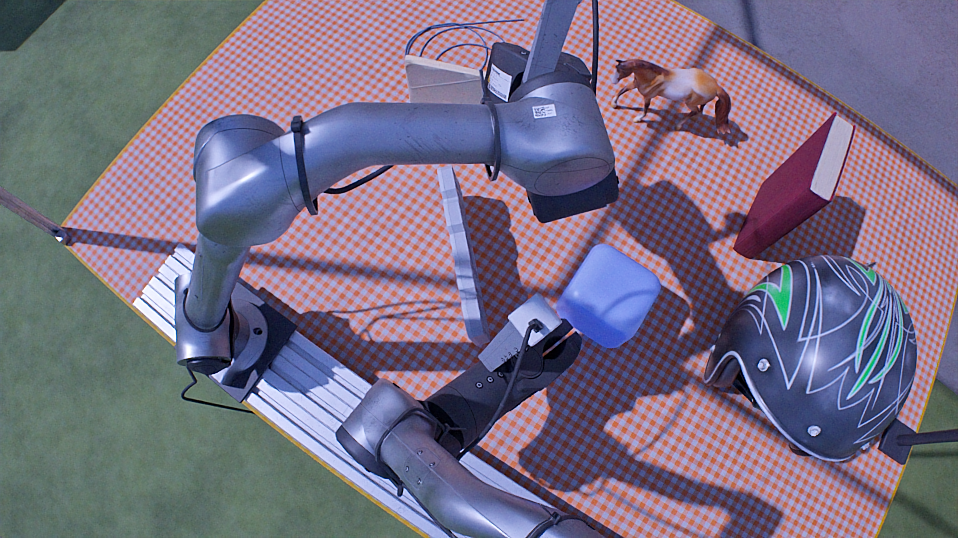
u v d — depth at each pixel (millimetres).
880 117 1045
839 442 542
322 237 842
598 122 365
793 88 949
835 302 559
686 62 959
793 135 914
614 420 759
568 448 746
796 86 951
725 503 719
